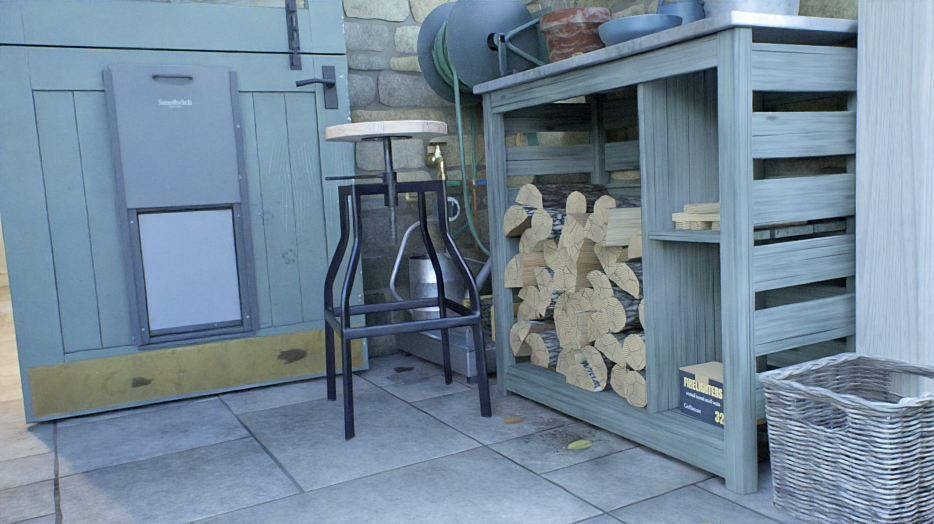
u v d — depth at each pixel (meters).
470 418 1.988
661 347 1.664
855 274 1.556
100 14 2.123
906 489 1.192
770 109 1.810
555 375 2.035
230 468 1.726
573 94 1.757
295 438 1.908
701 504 1.406
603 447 1.724
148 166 2.189
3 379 2.767
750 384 1.420
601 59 1.624
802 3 1.700
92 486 1.670
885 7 1.407
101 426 2.112
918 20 1.358
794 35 1.467
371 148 2.711
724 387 1.441
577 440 1.777
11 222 2.073
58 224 2.127
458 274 2.628
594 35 2.020
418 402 2.162
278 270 2.389
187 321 2.298
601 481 1.534
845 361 1.455
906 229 1.413
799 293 1.741
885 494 1.182
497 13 2.430
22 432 2.103
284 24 2.331
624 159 2.216
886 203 1.440
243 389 2.420
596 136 2.277
